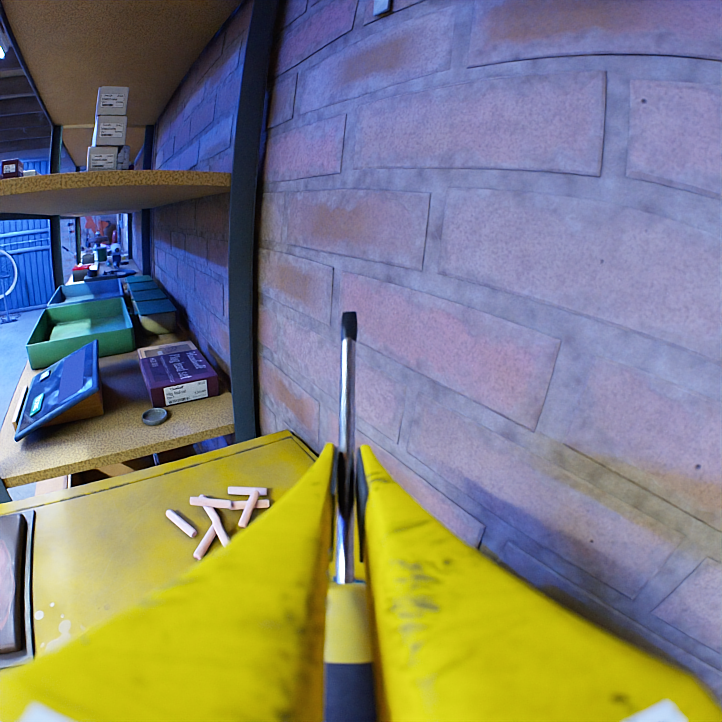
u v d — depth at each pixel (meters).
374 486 0.086
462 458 0.249
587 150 0.143
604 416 0.165
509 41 0.153
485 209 0.200
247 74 0.342
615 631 0.156
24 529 0.217
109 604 0.190
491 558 0.239
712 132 0.091
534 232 0.180
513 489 0.217
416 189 0.240
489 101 0.178
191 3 0.371
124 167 0.567
